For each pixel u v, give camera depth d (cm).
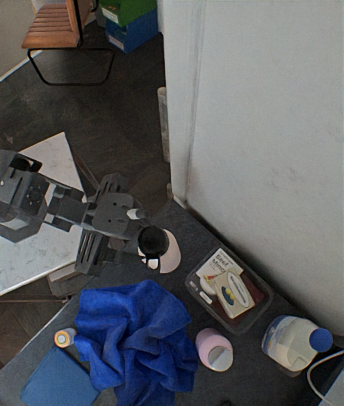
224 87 30.2
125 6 176.9
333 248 37.0
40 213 84.0
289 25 18.6
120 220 29.7
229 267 64.7
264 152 33.8
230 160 41.9
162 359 56.6
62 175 89.5
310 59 19.6
